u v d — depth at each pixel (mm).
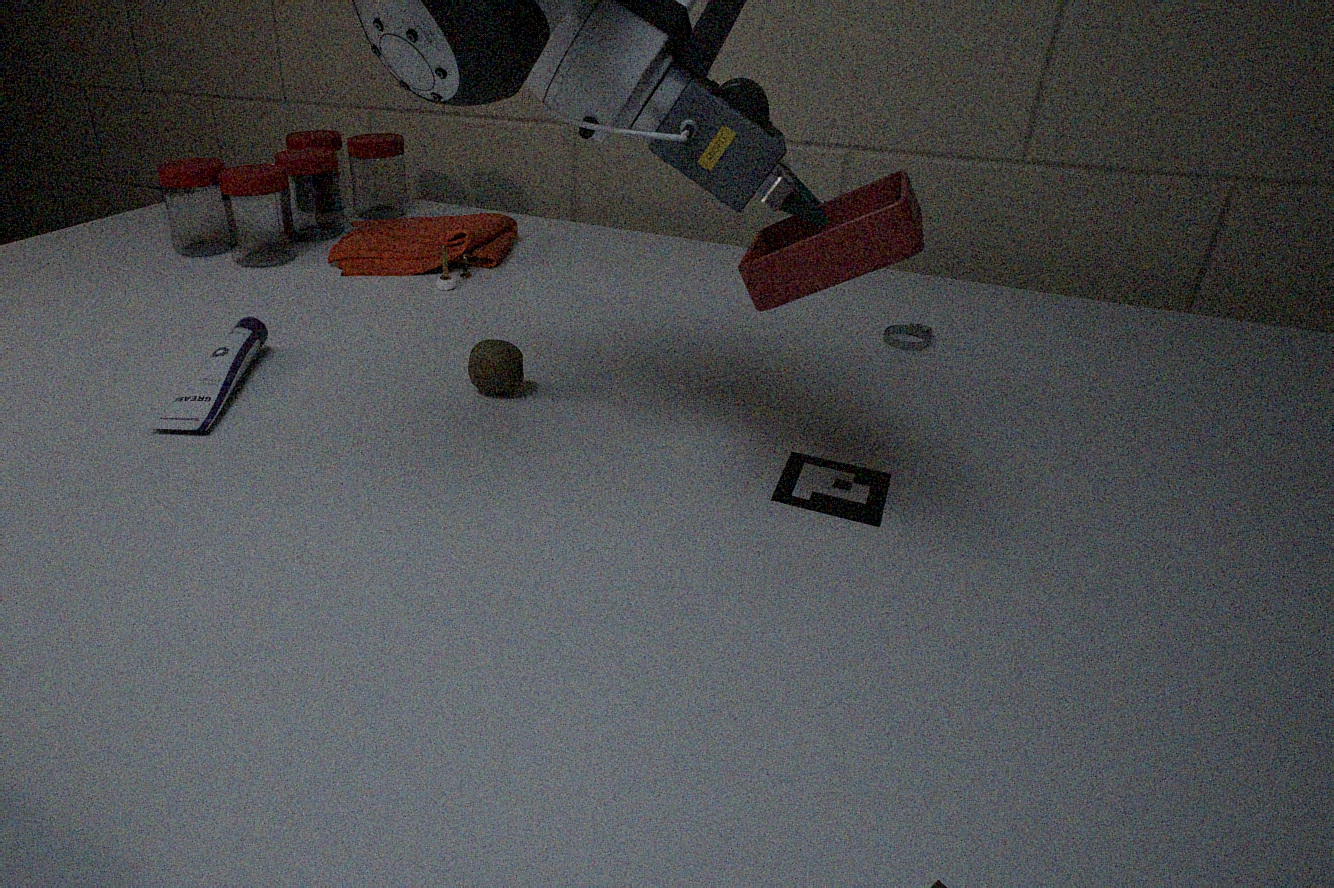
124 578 519
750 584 507
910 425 679
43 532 563
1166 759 392
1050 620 475
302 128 1536
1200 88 880
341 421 697
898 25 995
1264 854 352
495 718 418
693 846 356
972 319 880
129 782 387
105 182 1903
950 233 1057
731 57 1106
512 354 714
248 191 1013
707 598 496
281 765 395
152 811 374
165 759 398
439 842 359
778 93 1094
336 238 1175
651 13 491
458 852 355
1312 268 894
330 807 374
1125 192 948
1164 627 470
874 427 677
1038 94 952
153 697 433
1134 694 427
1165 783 381
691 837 359
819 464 627
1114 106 922
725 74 1119
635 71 490
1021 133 975
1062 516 565
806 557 529
